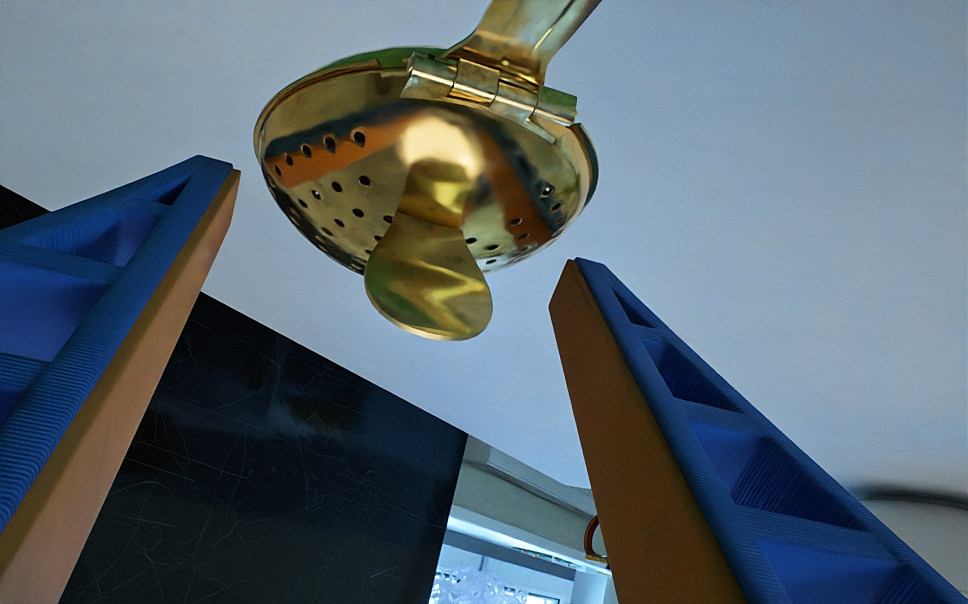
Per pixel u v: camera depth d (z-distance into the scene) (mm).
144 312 62
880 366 454
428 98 78
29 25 306
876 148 265
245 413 1042
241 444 1039
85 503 53
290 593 1129
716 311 429
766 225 329
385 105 79
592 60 254
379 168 83
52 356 66
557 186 88
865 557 62
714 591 56
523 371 633
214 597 1012
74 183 454
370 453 1270
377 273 78
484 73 76
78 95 352
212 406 996
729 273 380
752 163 289
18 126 397
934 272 336
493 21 71
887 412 531
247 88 315
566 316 100
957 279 338
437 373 702
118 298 61
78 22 297
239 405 1033
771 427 77
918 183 279
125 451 64
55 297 63
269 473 1084
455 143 80
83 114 368
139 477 911
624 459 74
